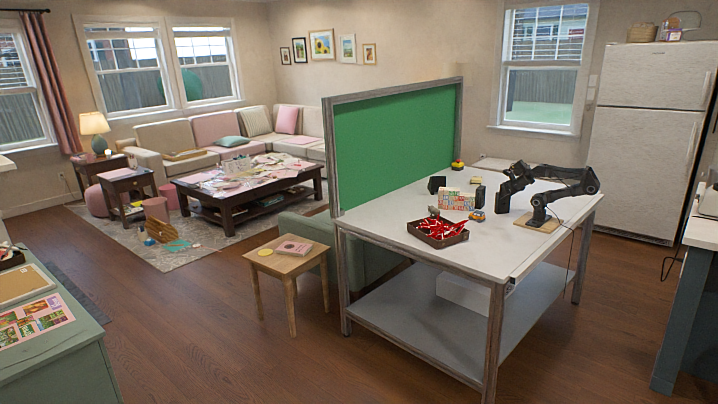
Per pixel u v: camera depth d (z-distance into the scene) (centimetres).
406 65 563.9
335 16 618.1
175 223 459.6
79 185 529.0
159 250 398.6
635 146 348.9
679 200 340.1
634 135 347.0
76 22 510.8
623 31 396.5
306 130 664.7
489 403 199.2
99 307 314.3
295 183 471.4
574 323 273.7
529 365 240.6
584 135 446.0
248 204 469.0
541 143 478.0
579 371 234.7
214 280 344.0
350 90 642.6
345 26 611.6
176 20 600.0
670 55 316.1
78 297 327.6
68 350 150.8
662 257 348.3
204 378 241.8
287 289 256.1
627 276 323.6
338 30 622.4
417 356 225.8
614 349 249.8
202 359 256.7
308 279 339.3
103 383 164.2
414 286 280.6
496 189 274.3
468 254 193.3
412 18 536.9
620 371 233.4
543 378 231.0
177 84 621.5
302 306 304.5
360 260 279.2
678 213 343.3
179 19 602.8
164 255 388.4
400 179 283.1
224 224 415.4
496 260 187.1
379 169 264.3
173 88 616.7
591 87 428.1
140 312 306.0
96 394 163.0
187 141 601.3
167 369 249.9
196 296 322.8
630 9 388.0
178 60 615.3
